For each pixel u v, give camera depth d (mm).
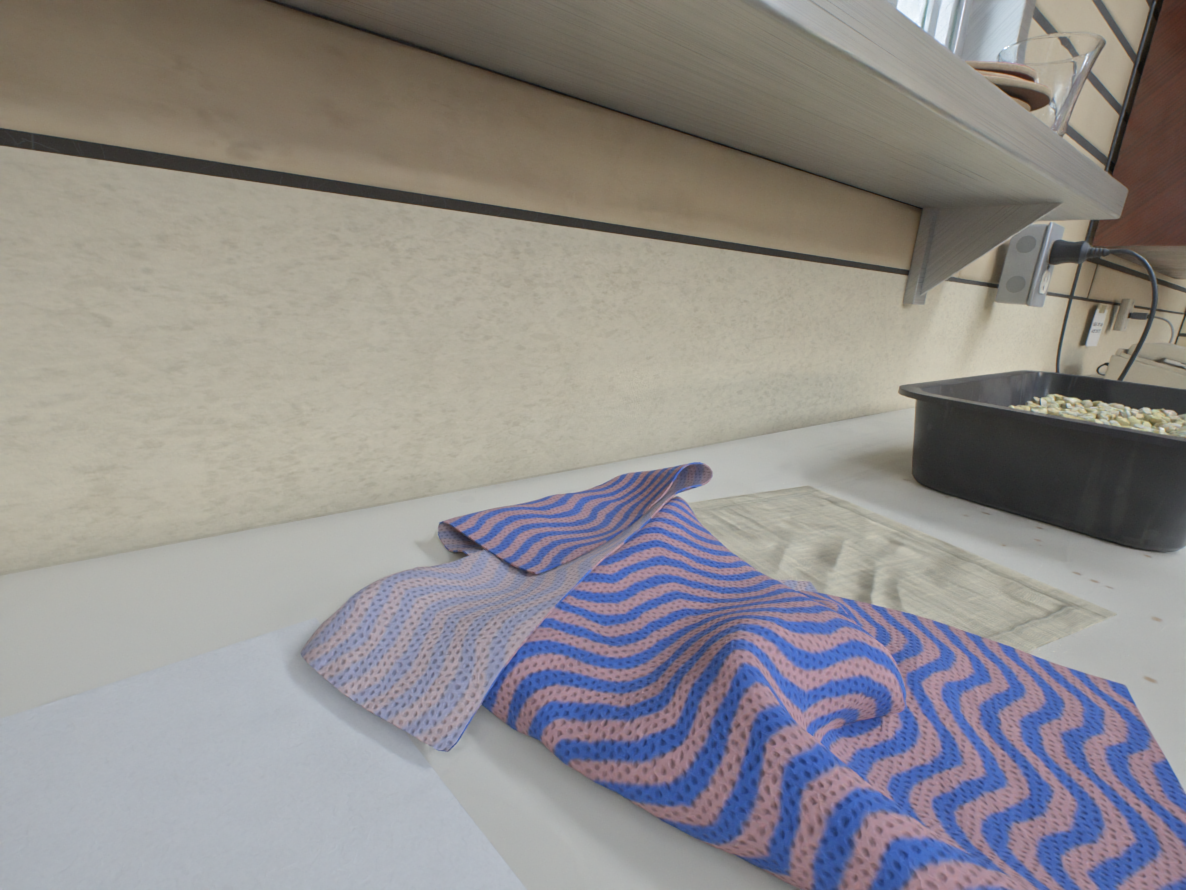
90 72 206
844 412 626
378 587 186
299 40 241
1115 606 248
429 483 332
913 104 303
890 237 591
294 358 271
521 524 256
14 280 207
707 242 427
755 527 303
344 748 146
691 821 122
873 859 106
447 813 131
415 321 303
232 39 227
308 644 175
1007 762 156
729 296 456
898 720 166
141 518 249
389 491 318
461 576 207
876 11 255
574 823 131
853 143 385
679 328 430
